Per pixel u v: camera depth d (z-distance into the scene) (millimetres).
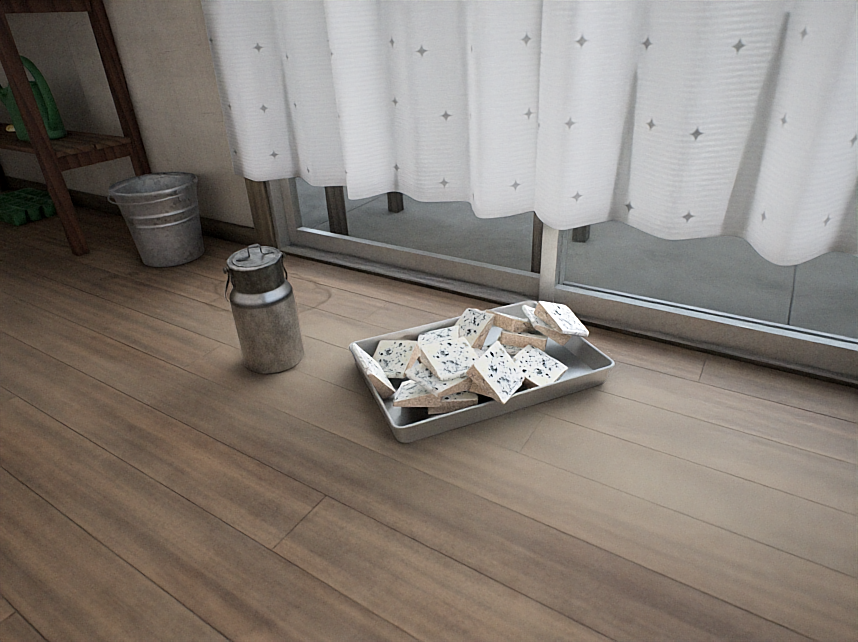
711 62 869
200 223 1861
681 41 883
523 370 1027
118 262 1698
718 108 906
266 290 1053
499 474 852
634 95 998
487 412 958
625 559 713
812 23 791
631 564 705
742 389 1009
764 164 931
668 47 908
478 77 1042
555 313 1110
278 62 1401
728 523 753
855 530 734
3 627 669
